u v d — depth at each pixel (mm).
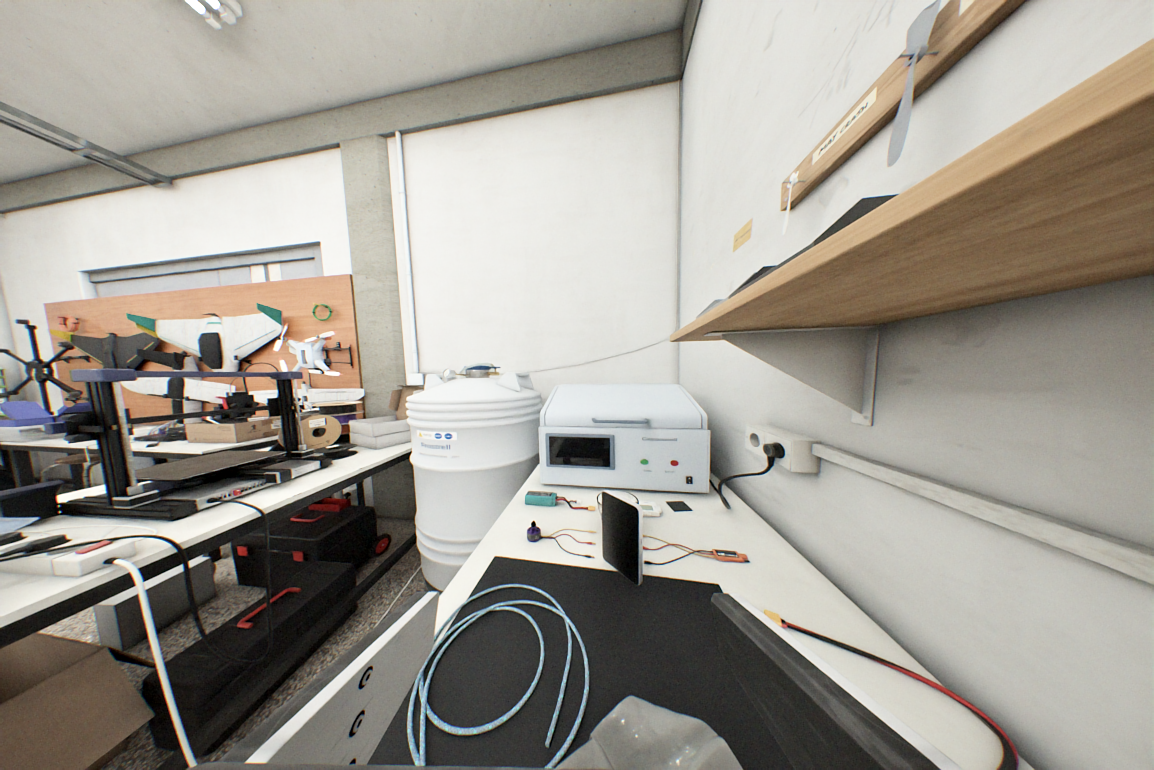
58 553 449
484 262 1382
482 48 1171
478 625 327
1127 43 175
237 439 1306
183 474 678
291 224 1563
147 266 1840
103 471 585
